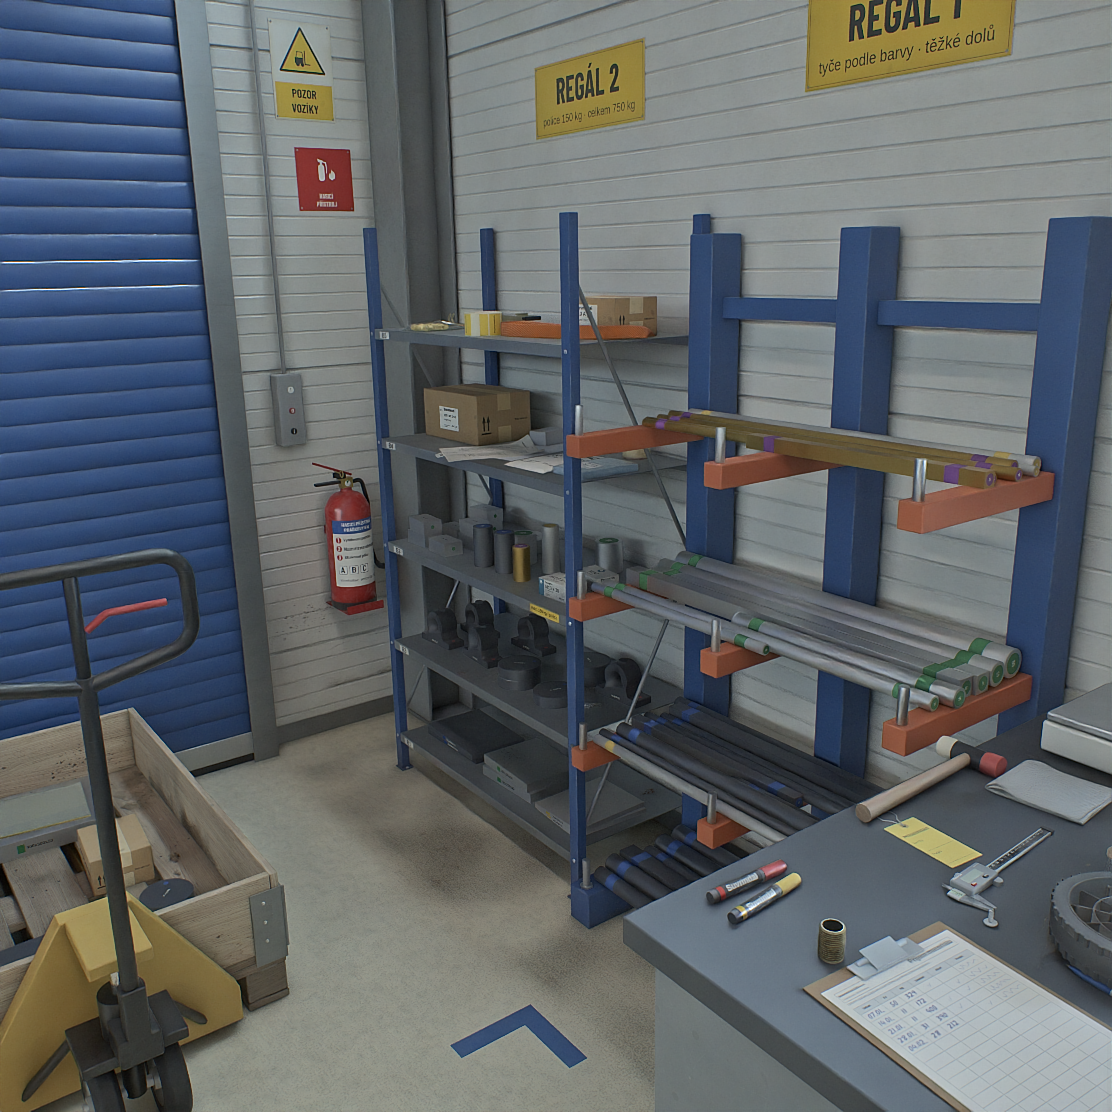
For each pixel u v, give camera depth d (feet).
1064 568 6.541
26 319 9.917
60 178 9.863
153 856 9.411
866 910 4.317
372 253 10.469
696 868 9.081
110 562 5.808
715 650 7.175
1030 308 6.417
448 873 9.910
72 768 10.738
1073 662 6.852
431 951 8.789
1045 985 3.856
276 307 11.475
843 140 7.571
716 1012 3.916
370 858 10.184
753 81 8.133
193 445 11.082
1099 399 6.421
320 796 11.393
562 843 9.525
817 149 7.765
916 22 6.951
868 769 8.406
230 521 11.431
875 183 7.420
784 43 7.848
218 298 10.867
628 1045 7.696
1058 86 6.293
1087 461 6.438
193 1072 7.514
